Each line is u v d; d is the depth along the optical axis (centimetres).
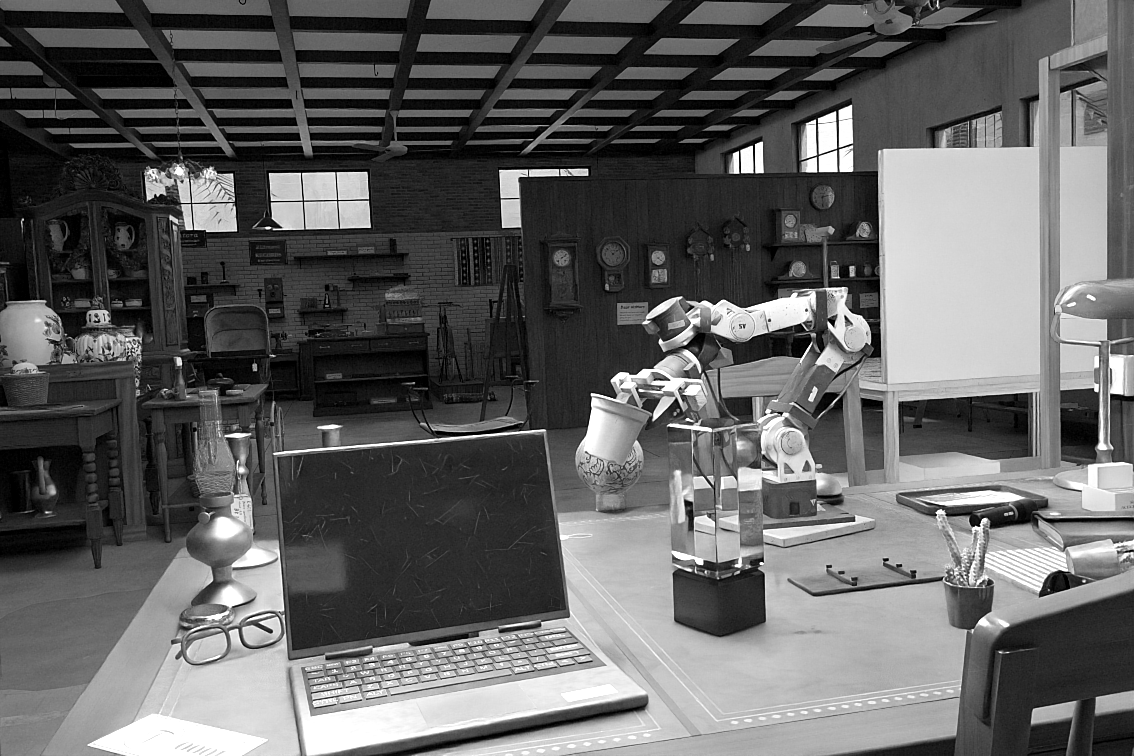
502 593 109.7
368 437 894.6
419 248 1376.5
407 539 107.9
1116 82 221.9
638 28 789.1
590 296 891.6
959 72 834.6
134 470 509.4
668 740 84.4
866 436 765.3
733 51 868.7
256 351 751.4
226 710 94.9
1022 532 149.1
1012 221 361.8
